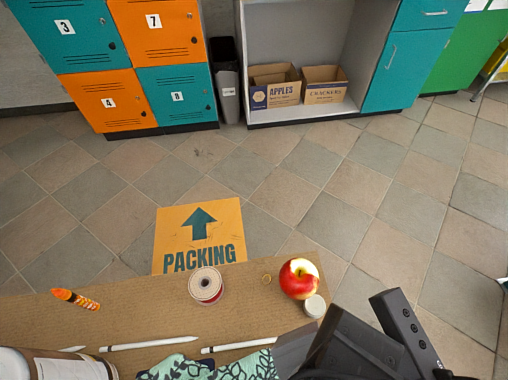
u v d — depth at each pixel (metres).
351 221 1.458
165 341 0.462
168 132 1.860
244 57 1.426
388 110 2.006
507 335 1.124
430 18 1.418
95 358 0.409
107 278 1.257
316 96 1.874
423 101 2.140
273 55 1.949
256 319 0.493
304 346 0.274
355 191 1.584
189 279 0.493
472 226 1.444
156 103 1.588
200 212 1.484
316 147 1.809
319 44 1.945
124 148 1.788
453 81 2.019
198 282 0.489
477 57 1.879
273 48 1.907
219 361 0.452
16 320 0.488
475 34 1.728
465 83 2.058
